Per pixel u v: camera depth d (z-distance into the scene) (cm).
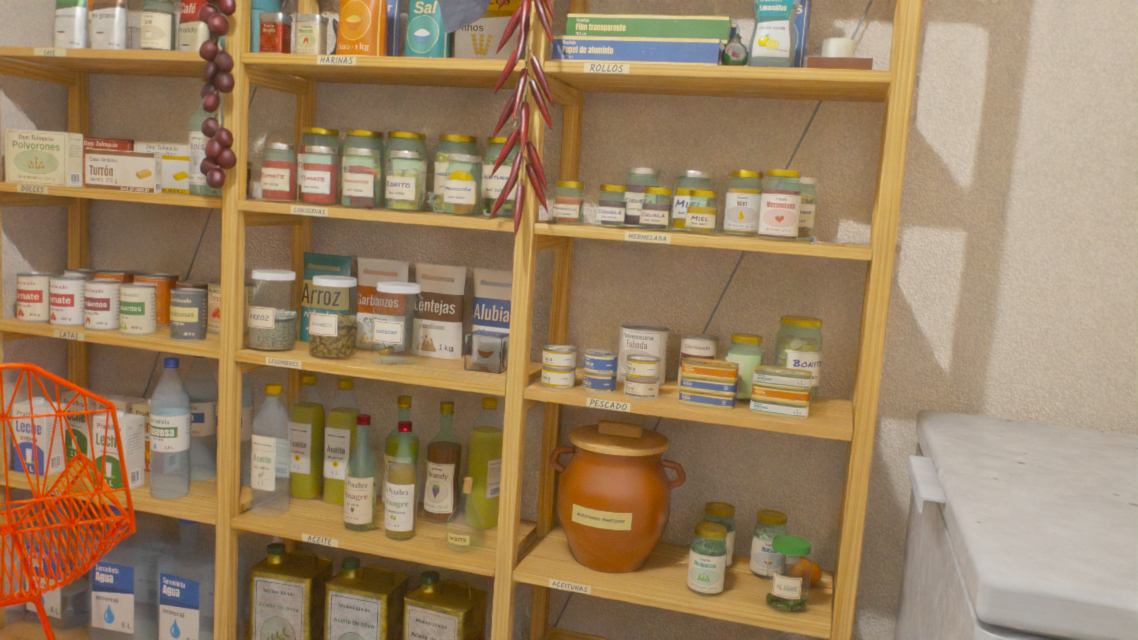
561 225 175.0
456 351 207.2
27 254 231.0
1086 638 95.8
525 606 219.7
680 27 173.0
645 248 202.7
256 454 203.4
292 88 209.9
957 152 183.3
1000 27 178.9
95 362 247.1
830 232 191.6
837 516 197.2
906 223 187.3
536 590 212.4
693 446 204.3
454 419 219.7
